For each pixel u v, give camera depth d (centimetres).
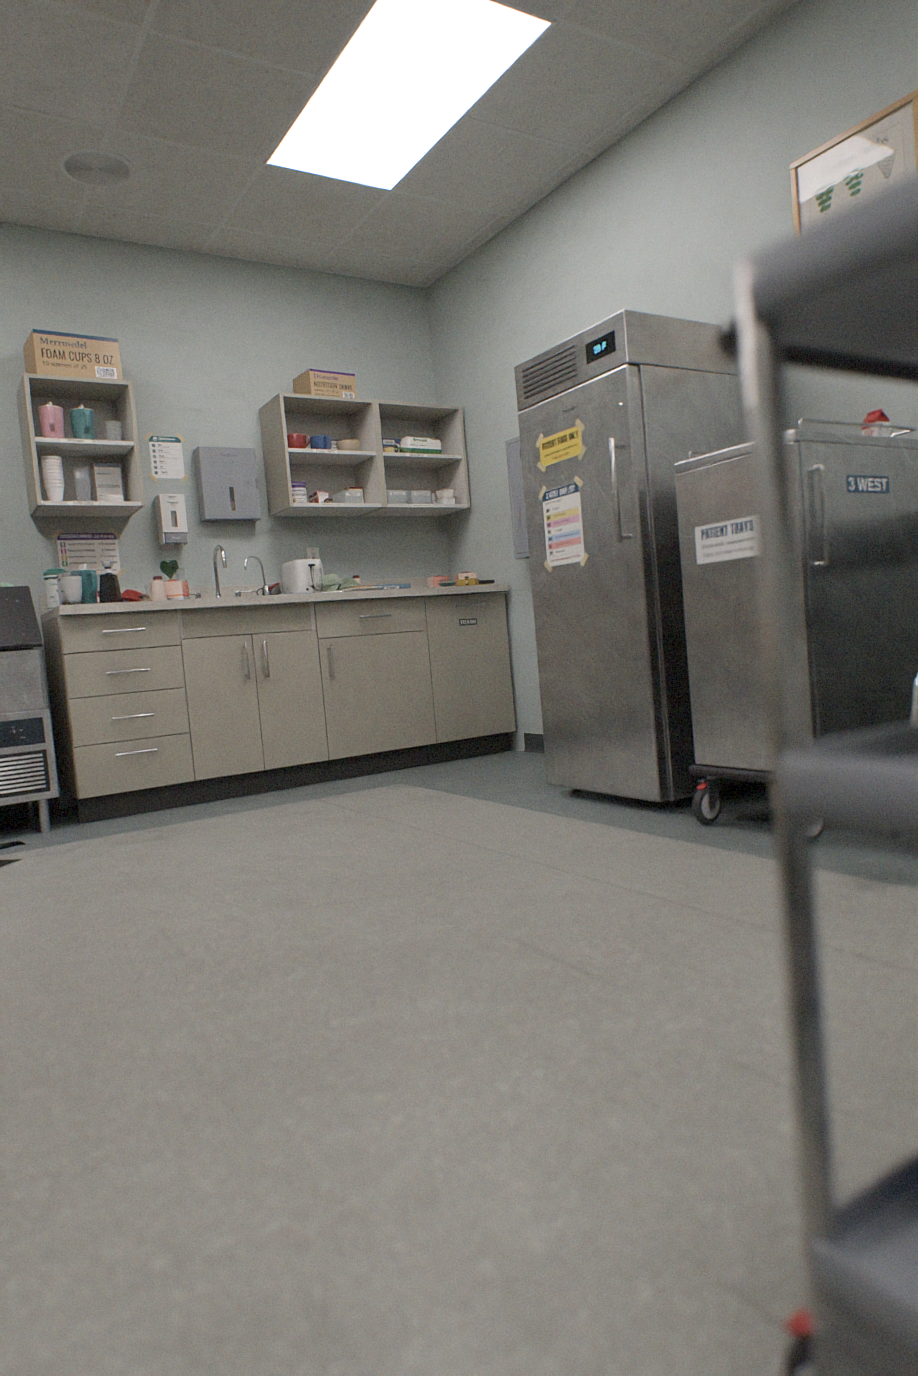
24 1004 173.8
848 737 67.3
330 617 424.6
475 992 161.1
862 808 56.3
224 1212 103.4
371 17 290.6
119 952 200.5
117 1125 125.0
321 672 422.3
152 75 311.2
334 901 226.5
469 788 377.9
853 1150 105.1
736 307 334.7
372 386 500.7
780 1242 90.8
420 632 450.5
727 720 264.1
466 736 465.1
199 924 216.6
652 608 293.6
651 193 364.8
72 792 379.0
